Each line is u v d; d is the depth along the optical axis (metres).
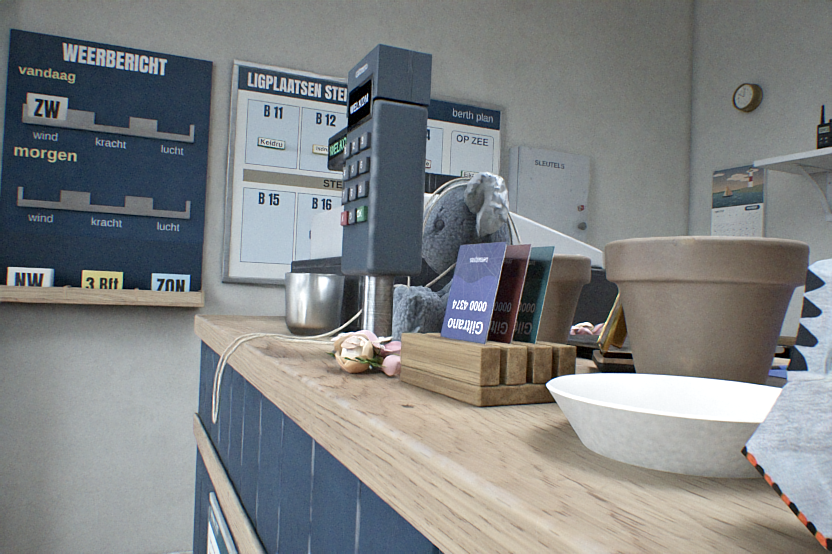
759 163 2.351
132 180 2.009
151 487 2.053
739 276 0.336
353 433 0.343
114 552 2.008
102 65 1.972
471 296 0.415
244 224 2.155
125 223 2.001
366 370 0.501
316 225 1.124
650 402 0.326
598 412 0.246
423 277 0.826
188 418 2.099
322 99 2.262
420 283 0.825
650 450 0.240
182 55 2.086
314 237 1.132
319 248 1.099
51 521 1.936
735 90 2.726
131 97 2.006
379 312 0.574
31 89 1.893
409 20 2.414
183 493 2.093
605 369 0.515
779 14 2.596
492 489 0.215
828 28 2.402
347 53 2.315
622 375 0.336
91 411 1.982
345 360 0.474
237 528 0.692
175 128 2.060
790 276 0.342
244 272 2.155
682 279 0.346
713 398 0.320
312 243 1.143
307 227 2.242
